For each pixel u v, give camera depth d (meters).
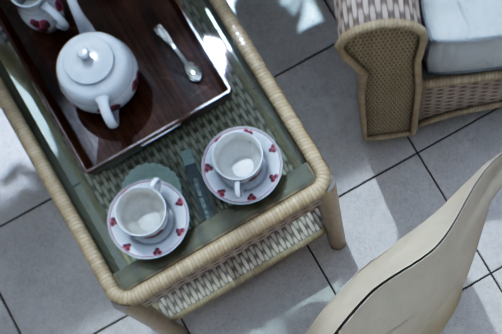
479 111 1.978
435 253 1.235
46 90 1.509
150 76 1.523
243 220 1.496
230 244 1.485
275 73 1.993
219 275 1.779
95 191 1.806
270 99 1.526
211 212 1.666
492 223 1.938
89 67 1.407
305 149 1.508
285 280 1.920
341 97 1.983
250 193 1.480
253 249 1.787
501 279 1.919
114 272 1.497
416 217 1.941
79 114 1.513
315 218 1.796
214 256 1.484
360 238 1.934
